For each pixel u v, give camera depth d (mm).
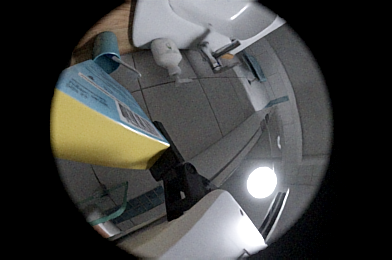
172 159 62
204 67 374
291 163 777
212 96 363
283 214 500
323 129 424
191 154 286
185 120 293
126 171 192
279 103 771
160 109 261
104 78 51
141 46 202
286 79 603
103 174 158
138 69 238
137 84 235
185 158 275
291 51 456
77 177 114
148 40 192
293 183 750
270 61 654
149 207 196
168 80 284
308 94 496
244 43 332
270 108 419
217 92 382
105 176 160
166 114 267
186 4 162
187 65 330
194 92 325
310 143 581
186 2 154
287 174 835
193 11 191
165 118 264
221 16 244
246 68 631
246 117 469
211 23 238
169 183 65
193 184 56
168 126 266
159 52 201
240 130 332
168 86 281
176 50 222
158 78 268
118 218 141
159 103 261
